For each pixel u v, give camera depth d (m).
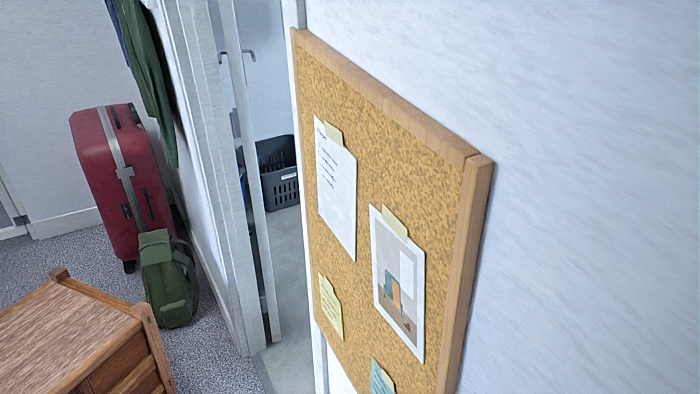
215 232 1.865
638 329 0.292
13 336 1.783
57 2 2.398
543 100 0.303
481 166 0.351
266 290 2.119
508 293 0.387
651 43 0.240
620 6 0.248
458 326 0.448
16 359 1.710
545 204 0.325
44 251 2.832
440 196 0.403
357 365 0.731
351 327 0.707
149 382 1.977
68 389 1.645
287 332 2.364
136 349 1.861
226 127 1.645
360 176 0.533
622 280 0.291
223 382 2.163
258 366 2.218
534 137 0.317
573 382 0.353
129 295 2.563
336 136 0.553
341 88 0.513
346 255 0.642
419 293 0.481
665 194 0.254
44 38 2.444
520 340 0.391
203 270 2.696
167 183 3.088
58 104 2.606
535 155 0.321
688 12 0.224
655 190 0.258
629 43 0.249
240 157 3.229
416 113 0.415
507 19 0.311
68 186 2.834
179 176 2.548
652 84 0.244
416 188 0.434
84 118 2.464
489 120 0.350
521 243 0.357
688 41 0.227
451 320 0.444
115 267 2.724
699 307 0.257
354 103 0.496
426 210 0.429
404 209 0.465
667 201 0.254
